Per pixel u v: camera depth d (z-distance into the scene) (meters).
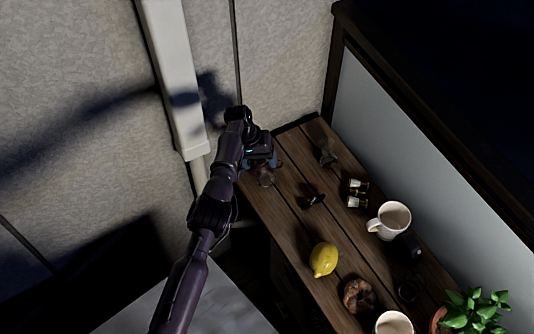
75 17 0.912
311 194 1.433
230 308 1.235
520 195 1.031
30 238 1.300
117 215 1.430
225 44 1.161
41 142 1.082
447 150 1.170
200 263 0.864
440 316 1.198
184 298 0.838
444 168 1.228
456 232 1.313
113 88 1.075
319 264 1.254
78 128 1.107
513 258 1.163
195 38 1.097
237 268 2.051
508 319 1.297
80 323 1.804
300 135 1.541
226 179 0.936
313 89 1.516
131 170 1.313
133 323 1.188
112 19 0.954
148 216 1.524
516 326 1.282
